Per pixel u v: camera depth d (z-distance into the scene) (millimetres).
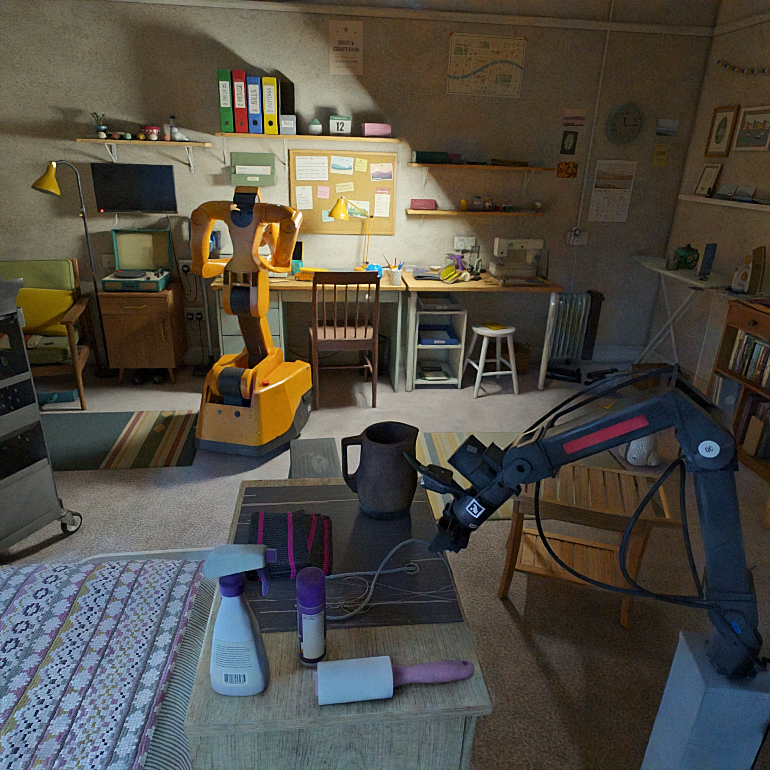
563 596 2115
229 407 2878
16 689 1028
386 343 4324
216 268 3005
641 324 4485
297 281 3597
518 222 4076
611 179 4028
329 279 3247
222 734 749
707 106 3806
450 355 4173
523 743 1580
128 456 2954
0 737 944
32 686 1038
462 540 932
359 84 3640
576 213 4099
